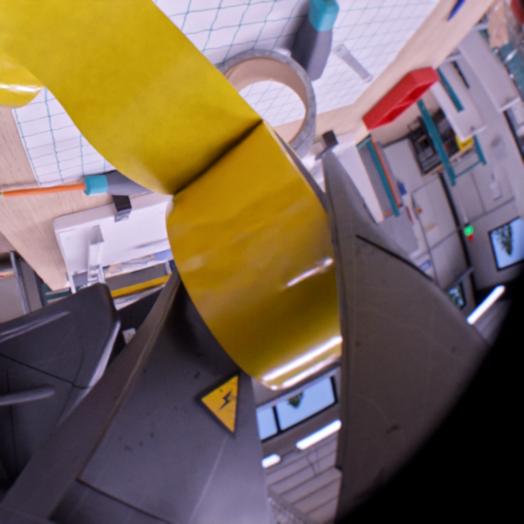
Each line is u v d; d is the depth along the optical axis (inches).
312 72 12.43
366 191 25.22
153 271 197.67
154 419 2.68
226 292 3.16
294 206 2.97
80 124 4.09
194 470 2.54
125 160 4.05
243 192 3.39
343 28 12.80
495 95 19.84
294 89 12.96
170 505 2.25
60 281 53.66
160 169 4.14
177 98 3.70
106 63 3.96
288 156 3.20
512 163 52.17
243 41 12.28
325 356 2.92
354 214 2.26
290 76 12.22
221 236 3.36
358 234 2.09
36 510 1.99
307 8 11.31
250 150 3.65
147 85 3.76
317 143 25.83
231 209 3.41
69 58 4.10
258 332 2.97
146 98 3.78
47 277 47.34
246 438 2.98
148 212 25.73
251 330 3.00
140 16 3.78
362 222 2.13
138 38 3.81
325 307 2.72
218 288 3.21
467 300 165.87
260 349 2.98
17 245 29.06
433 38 15.52
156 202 24.73
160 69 3.70
